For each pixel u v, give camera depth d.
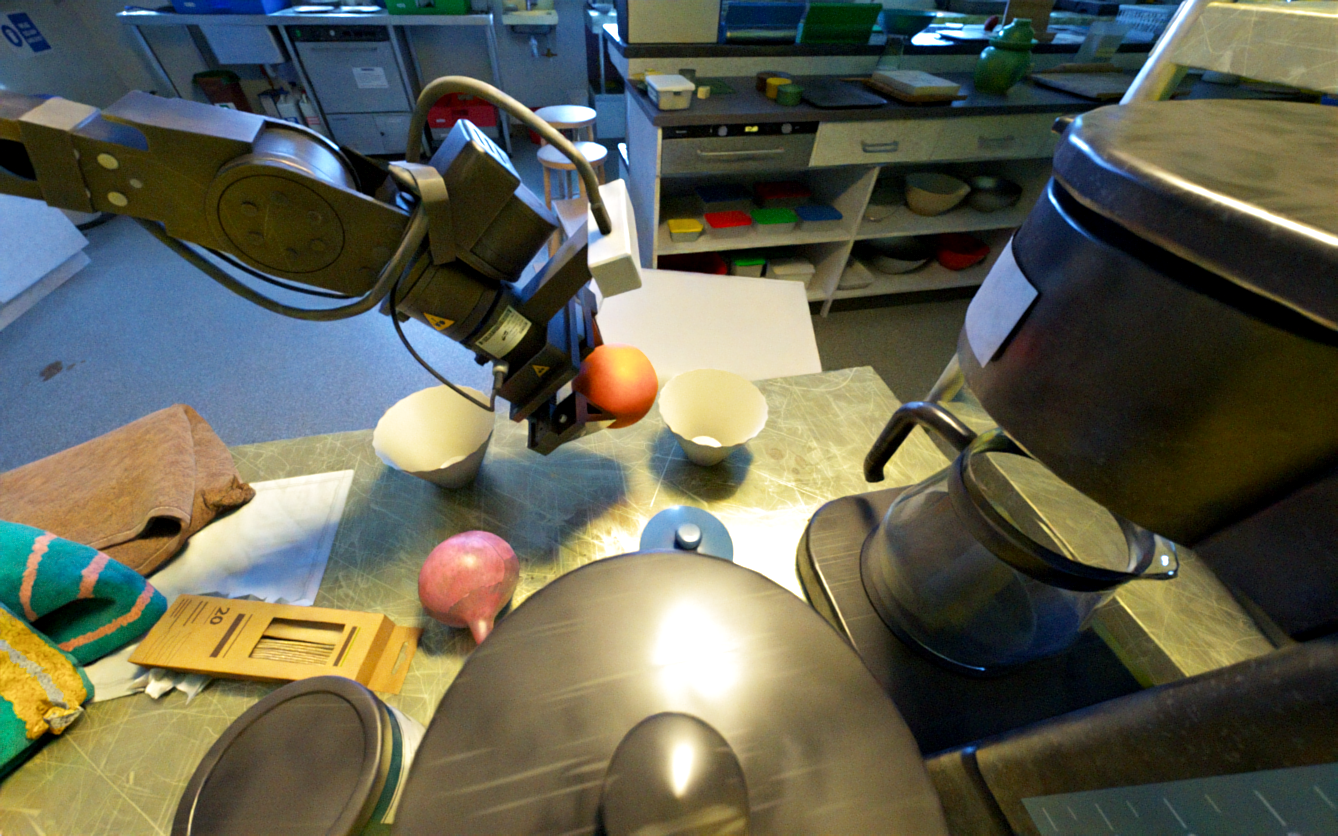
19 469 0.424
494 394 0.305
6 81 2.667
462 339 0.306
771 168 1.665
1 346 1.963
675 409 0.480
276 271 0.232
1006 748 0.210
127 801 0.289
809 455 0.496
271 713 0.235
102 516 0.397
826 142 1.618
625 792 0.091
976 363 0.208
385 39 3.103
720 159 1.587
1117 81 1.827
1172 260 0.140
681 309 1.091
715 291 1.151
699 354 0.974
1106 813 0.168
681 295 1.134
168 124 0.196
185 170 0.205
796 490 0.464
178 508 0.393
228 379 1.849
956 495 0.274
